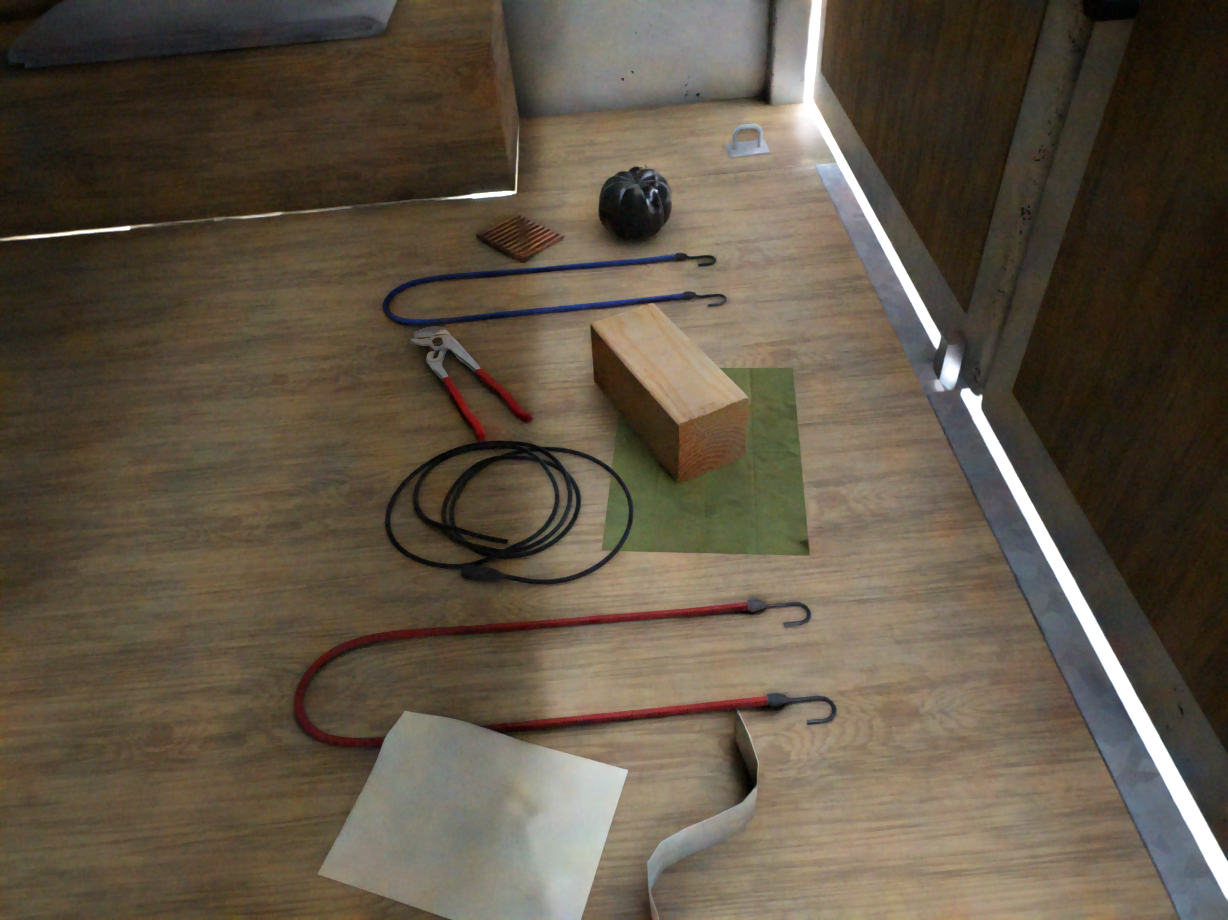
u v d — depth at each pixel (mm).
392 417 1064
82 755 769
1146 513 686
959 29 943
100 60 1295
